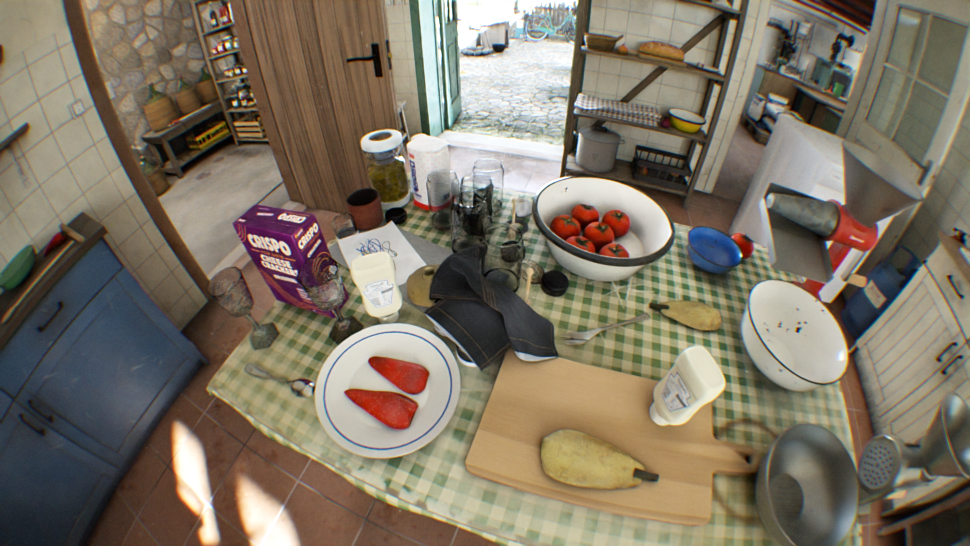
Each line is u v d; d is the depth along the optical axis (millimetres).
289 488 994
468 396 518
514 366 534
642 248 758
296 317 632
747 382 497
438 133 3100
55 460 542
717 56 1694
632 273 670
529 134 3111
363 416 486
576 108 2087
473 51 6274
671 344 571
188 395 1220
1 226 501
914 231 1124
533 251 762
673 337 582
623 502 371
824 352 466
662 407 423
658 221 718
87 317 742
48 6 407
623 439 436
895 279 1043
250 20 1376
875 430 898
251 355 563
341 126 1702
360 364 553
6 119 425
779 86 3311
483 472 413
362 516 949
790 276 682
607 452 408
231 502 919
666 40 1804
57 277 609
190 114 2795
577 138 2503
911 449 193
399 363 545
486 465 421
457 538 908
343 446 434
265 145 3280
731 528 330
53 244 668
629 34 1877
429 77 2653
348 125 1684
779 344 542
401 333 588
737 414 457
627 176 2297
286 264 539
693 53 1790
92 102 787
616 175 2303
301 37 1389
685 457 404
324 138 1797
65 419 623
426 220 854
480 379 540
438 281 604
